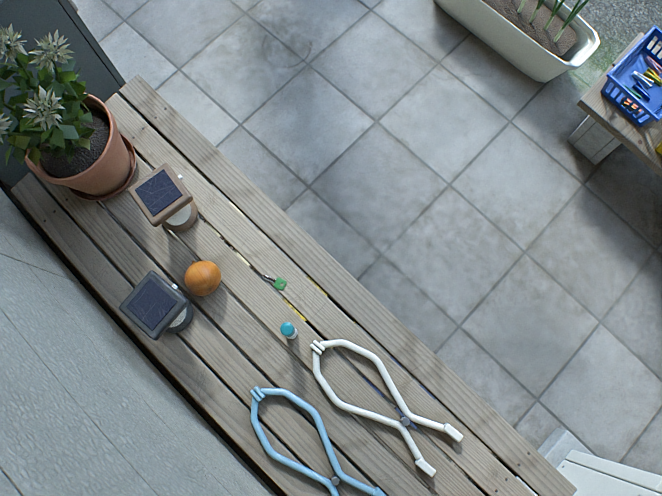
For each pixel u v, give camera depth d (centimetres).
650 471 135.5
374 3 169.6
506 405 140.5
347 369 102.3
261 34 167.4
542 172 155.4
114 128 96.8
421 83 162.6
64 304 92.6
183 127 114.3
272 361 102.8
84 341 85.9
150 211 95.5
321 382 99.9
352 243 151.3
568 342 144.0
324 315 104.7
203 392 101.6
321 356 102.9
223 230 108.9
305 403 99.2
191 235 108.8
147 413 83.0
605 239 150.5
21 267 88.3
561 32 145.0
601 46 165.4
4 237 93.2
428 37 166.4
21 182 112.1
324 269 106.8
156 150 113.2
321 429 97.9
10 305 71.2
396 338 103.5
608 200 153.2
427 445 98.8
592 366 142.4
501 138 158.0
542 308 146.3
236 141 158.9
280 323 104.5
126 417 74.4
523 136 158.1
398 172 155.9
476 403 100.4
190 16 169.6
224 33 167.8
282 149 158.1
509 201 153.5
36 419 53.0
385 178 155.6
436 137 158.3
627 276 148.0
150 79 164.4
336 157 157.2
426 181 155.2
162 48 167.0
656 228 151.1
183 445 84.4
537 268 148.9
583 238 150.7
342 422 100.1
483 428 99.4
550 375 142.1
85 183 98.8
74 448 54.8
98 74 121.7
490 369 142.7
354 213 153.3
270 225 109.0
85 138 98.2
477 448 98.5
